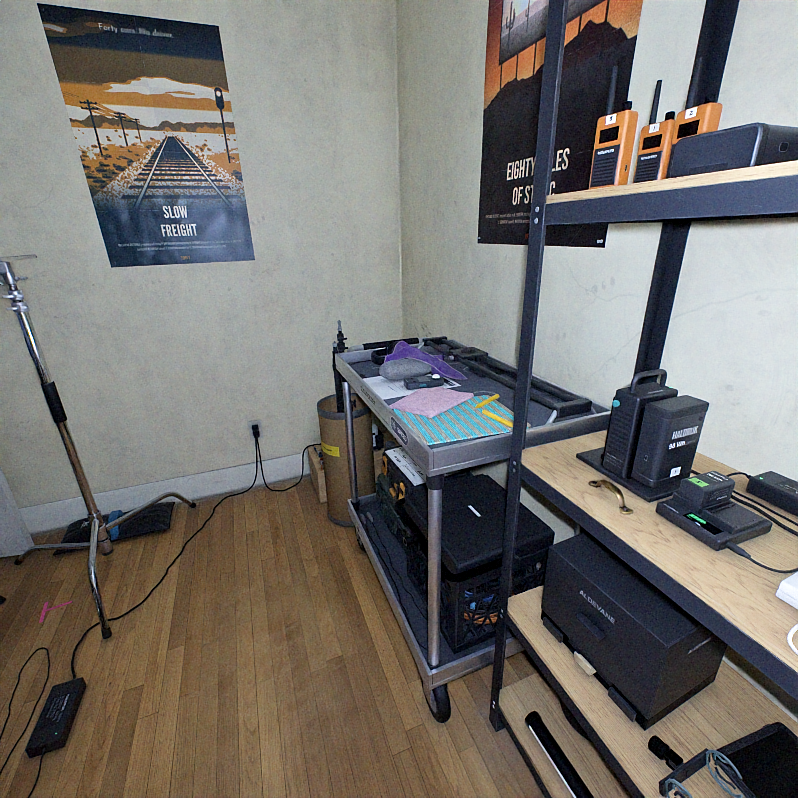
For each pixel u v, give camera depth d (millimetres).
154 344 2007
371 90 1981
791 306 715
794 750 739
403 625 1268
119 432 2081
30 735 1229
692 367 889
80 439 2028
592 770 1014
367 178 2104
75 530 1995
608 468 800
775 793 684
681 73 821
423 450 884
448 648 1220
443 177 1738
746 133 464
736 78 739
